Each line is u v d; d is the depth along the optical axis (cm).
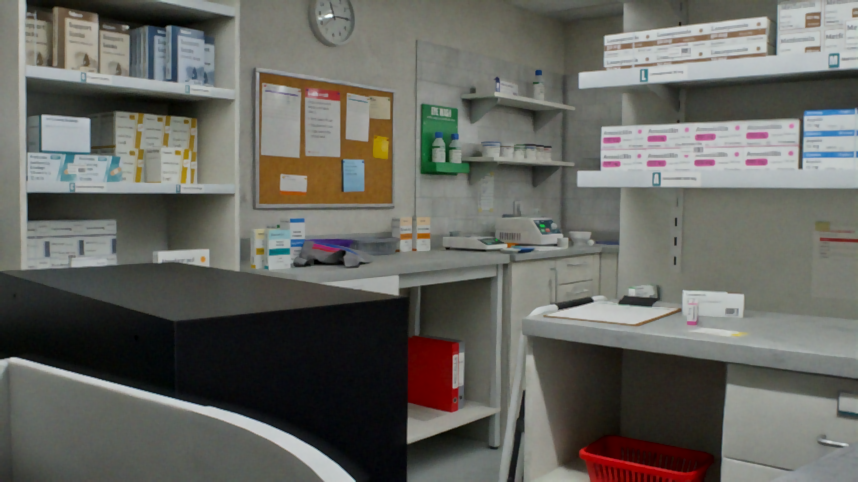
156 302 122.5
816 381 144.4
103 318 123.6
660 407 212.5
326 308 122.1
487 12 454.8
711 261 202.4
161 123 272.8
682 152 190.6
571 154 520.9
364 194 382.7
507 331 380.1
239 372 112.3
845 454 125.9
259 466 13.7
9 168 222.1
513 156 459.1
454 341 379.2
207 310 114.9
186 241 294.3
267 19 334.4
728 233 199.4
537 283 395.1
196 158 284.5
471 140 447.2
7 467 19.1
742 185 172.7
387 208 397.3
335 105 365.2
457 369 370.5
